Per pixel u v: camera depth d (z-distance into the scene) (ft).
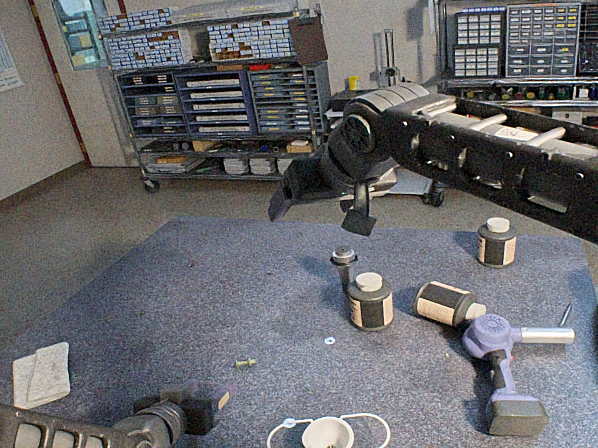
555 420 2.481
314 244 4.578
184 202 12.829
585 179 0.846
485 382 2.800
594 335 3.034
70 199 14.027
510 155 0.962
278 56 10.454
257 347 3.324
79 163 16.494
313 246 4.545
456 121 1.164
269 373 3.079
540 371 2.819
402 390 2.825
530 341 2.940
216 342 3.417
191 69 12.199
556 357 2.905
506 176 1.004
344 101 10.624
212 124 12.234
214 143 12.889
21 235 12.021
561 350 2.954
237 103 11.584
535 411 2.323
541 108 11.087
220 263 4.438
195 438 2.654
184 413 2.218
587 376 2.729
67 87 15.184
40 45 14.562
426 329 3.303
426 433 2.522
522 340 2.941
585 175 0.843
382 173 1.564
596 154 0.908
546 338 2.917
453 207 10.864
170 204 12.808
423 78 11.610
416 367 2.985
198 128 12.544
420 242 4.398
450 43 10.968
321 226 4.903
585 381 2.697
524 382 2.758
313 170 1.723
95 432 1.677
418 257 4.168
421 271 3.965
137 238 11.136
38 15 14.042
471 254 4.116
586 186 0.850
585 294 3.432
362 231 1.555
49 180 15.368
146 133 12.884
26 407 2.962
